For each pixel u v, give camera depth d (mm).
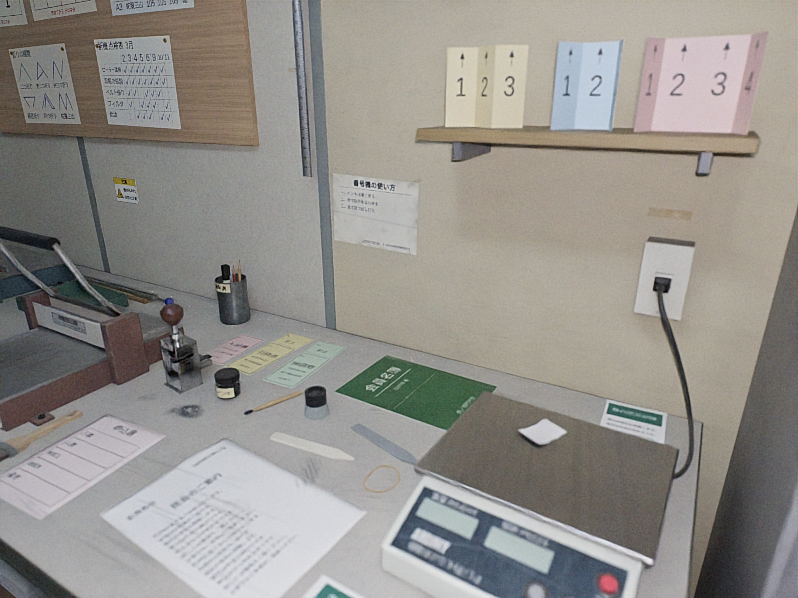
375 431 895
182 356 997
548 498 617
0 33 1591
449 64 855
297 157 1190
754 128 759
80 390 996
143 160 1463
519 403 808
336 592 601
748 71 683
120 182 1542
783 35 712
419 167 1045
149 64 1311
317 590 604
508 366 1083
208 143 1294
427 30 954
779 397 610
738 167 783
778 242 786
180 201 1438
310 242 1249
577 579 544
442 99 979
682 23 763
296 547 665
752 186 781
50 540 677
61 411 956
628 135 696
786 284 714
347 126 1100
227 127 1246
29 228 1899
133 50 1325
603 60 774
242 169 1286
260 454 839
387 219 1117
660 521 583
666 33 777
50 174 1721
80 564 642
